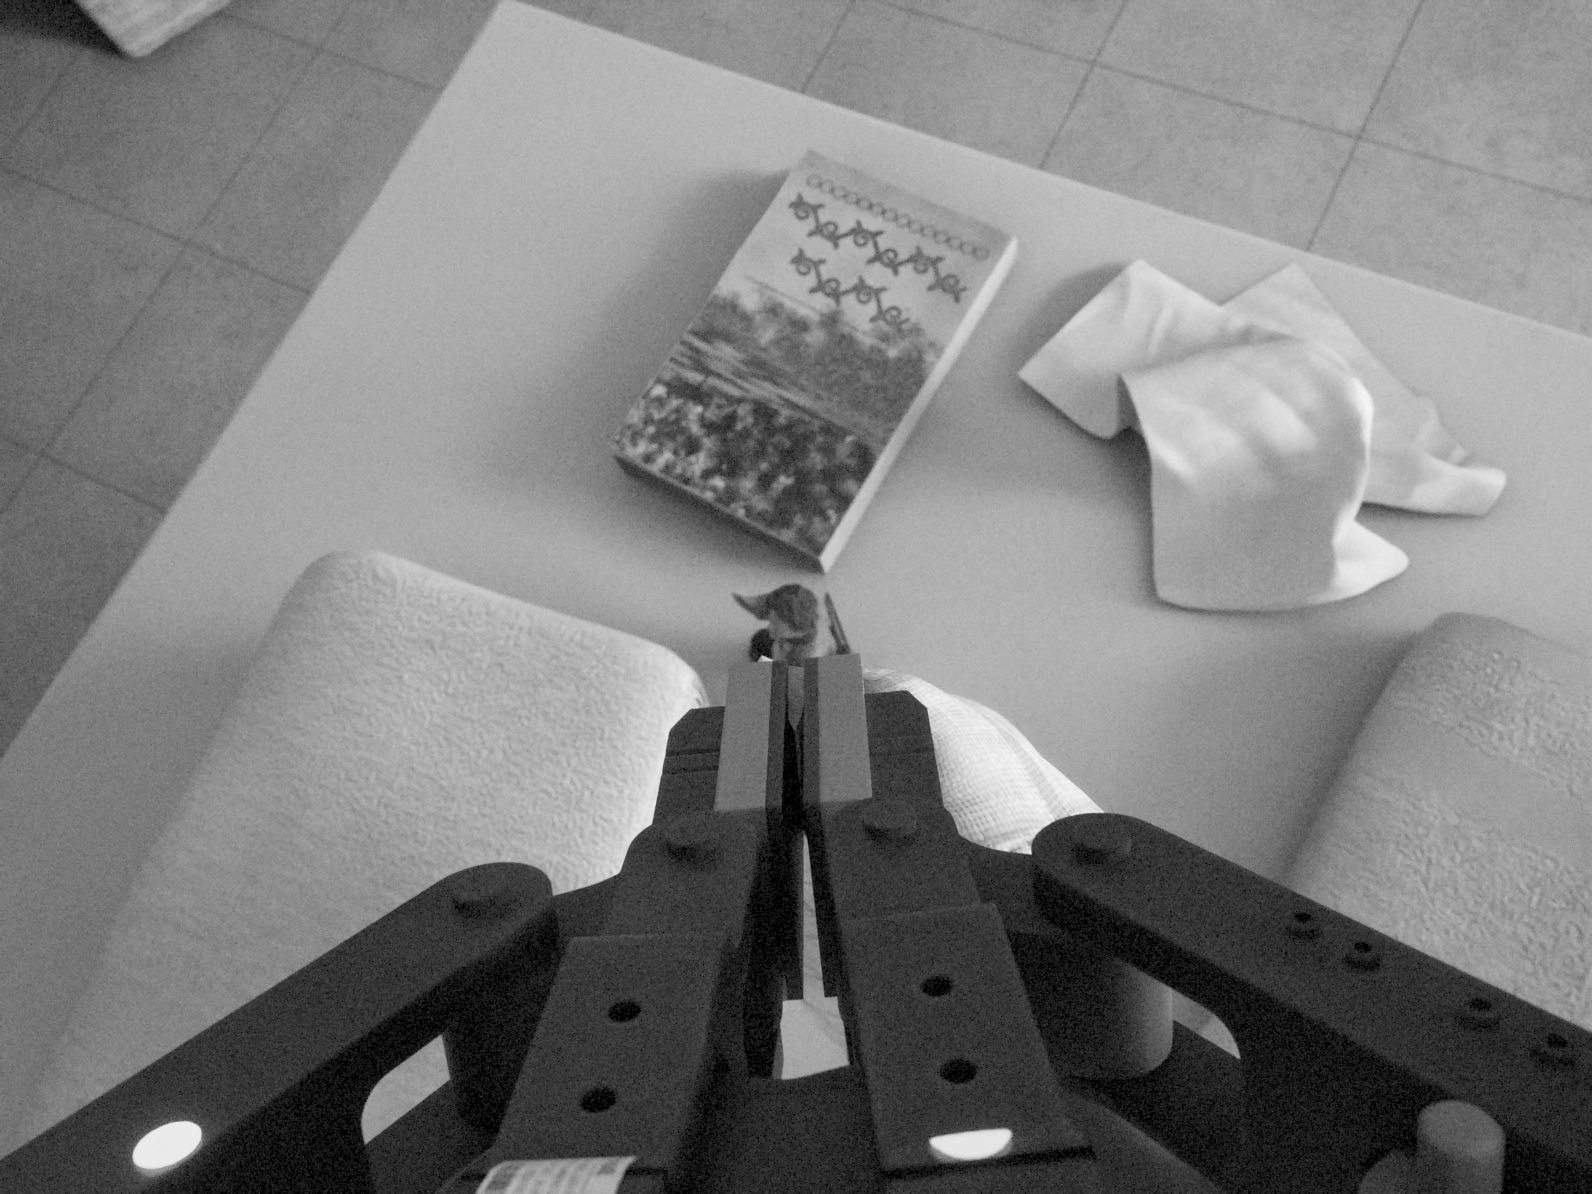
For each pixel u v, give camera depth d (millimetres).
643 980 114
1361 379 644
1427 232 1616
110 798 665
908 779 158
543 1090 104
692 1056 105
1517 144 1637
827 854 137
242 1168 113
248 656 679
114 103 1955
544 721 545
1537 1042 105
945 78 1780
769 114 742
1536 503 616
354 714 556
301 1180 117
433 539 687
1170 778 599
